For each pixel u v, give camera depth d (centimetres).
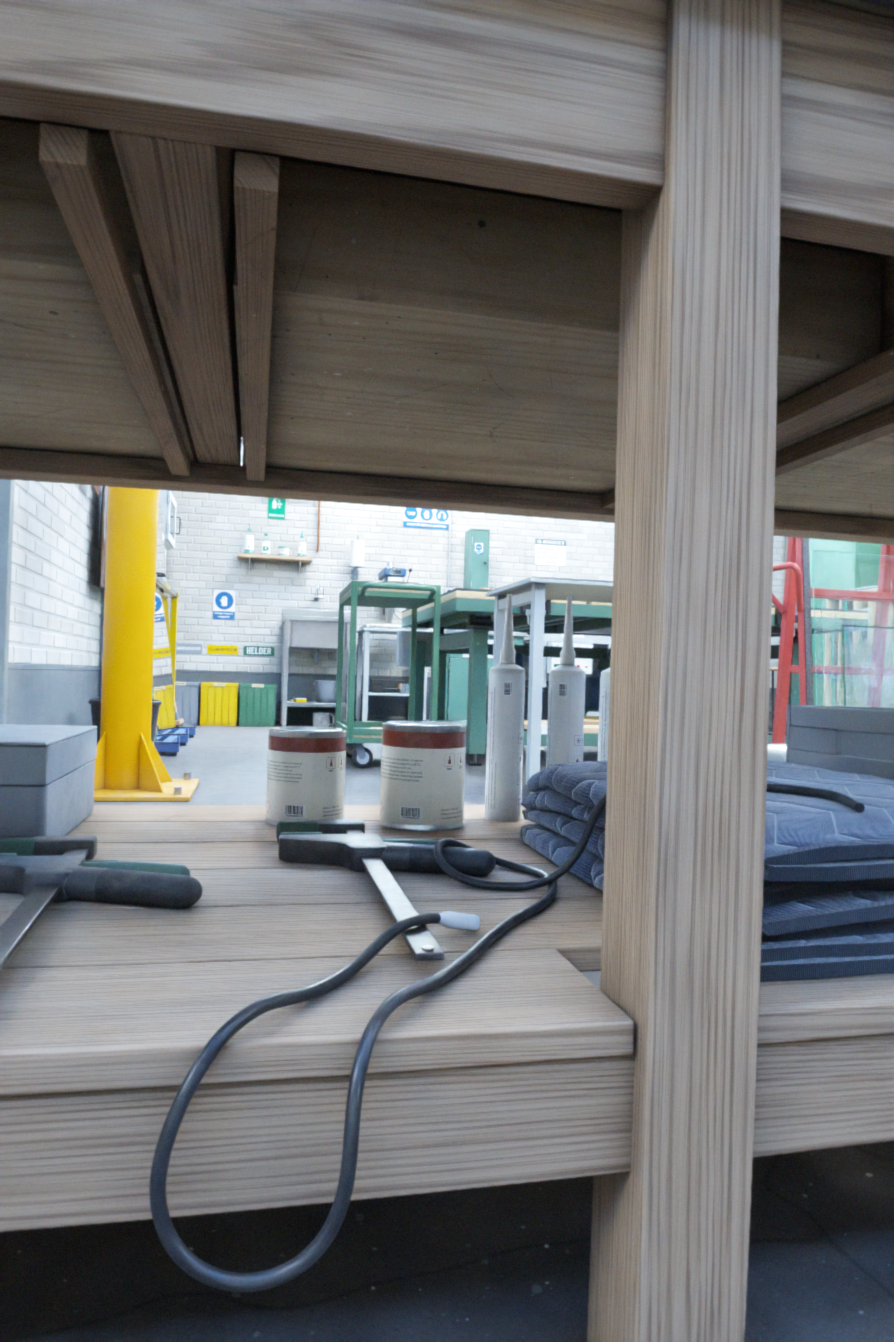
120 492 288.2
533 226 67.4
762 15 48.1
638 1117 47.4
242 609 719.2
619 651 52.1
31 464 110.6
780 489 121.4
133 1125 42.3
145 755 289.6
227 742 517.8
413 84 44.7
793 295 72.5
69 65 41.0
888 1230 66.3
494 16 45.7
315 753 105.2
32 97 41.6
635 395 50.9
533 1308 57.2
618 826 51.4
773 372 48.2
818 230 51.8
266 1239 63.5
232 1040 43.6
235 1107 43.4
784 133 49.5
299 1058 43.7
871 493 121.7
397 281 65.1
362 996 50.3
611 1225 50.4
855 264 73.9
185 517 709.0
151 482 115.0
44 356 77.6
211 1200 43.1
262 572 722.7
